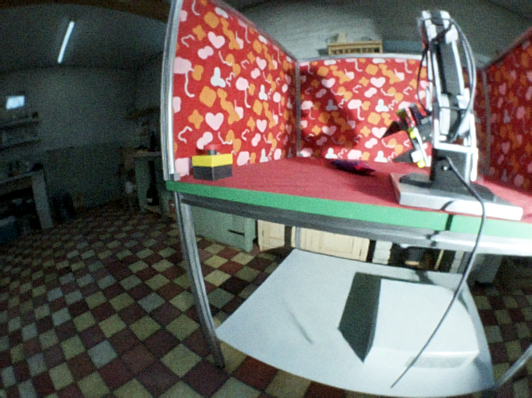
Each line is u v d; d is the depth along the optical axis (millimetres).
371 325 633
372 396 464
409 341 427
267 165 713
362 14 1259
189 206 493
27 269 877
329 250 1378
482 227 154
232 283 1284
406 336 449
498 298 668
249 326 688
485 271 845
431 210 221
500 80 410
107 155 2963
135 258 1482
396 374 397
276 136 943
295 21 1572
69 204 2227
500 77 402
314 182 406
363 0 1198
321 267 1082
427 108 410
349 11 1303
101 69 2423
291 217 340
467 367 285
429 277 850
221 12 502
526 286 562
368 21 1259
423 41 272
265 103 824
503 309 561
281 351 570
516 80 290
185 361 668
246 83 692
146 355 646
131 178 2780
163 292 1128
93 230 1929
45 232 1647
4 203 1200
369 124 963
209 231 1887
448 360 321
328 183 396
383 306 606
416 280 853
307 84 1067
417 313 530
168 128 430
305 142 1159
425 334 430
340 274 1004
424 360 366
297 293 881
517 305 502
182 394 495
